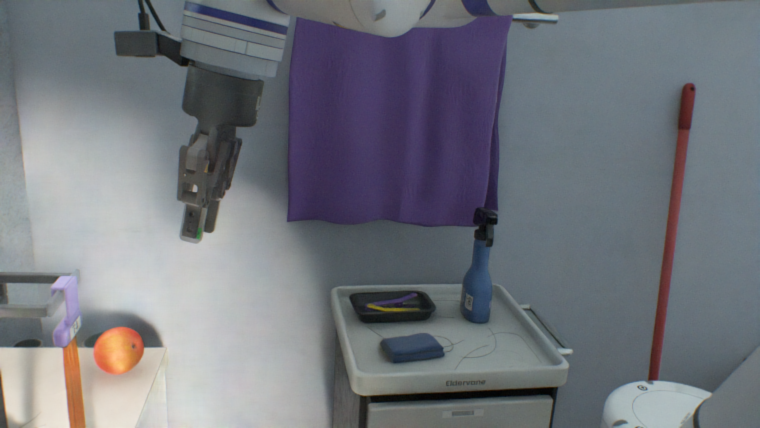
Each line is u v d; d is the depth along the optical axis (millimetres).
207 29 626
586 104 1507
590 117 1517
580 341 1698
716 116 1545
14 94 1379
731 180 1599
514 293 1638
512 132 1510
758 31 1492
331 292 1460
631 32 1466
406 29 587
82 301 1537
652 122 1535
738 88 1529
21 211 1425
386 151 1425
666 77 1505
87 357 1106
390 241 1564
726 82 1522
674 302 1689
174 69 1398
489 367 1239
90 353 1119
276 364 1636
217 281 1554
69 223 1478
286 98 1439
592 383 1741
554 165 1544
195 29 632
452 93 1388
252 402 1662
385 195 1462
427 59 1370
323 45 1337
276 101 1439
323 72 1354
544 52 1461
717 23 1478
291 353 1630
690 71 1506
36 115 1400
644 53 1483
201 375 1625
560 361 1228
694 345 1735
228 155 690
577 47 1465
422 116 1415
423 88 1388
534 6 615
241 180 1485
